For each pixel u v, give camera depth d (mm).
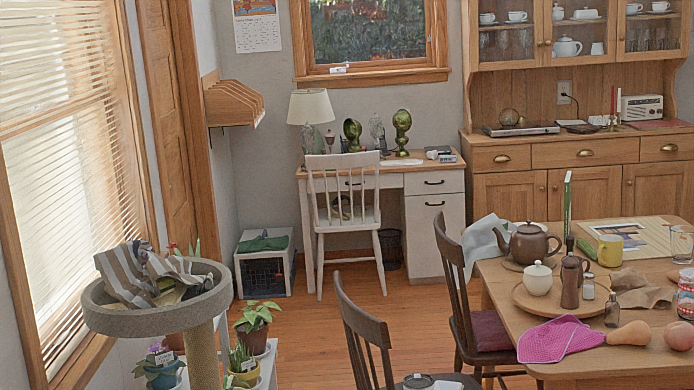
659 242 2675
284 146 4619
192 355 1826
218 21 4415
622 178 4208
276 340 2900
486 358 2548
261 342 2751
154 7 3367
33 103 1893
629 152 4164
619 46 4144
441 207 4203
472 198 4268
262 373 2649
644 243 2669
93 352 2015
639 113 4394
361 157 3975
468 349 2561
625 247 2643
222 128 4382
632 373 1842
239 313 4156
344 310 2065
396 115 4339
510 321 2139
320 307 4159
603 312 2110
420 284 4381
